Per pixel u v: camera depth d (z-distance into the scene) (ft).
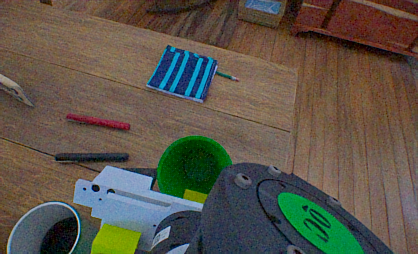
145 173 0.768
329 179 4.125
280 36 6.238
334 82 5.446
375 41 5.743
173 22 6.237
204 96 1.667
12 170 1.326
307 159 4.308
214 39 5.968
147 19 6.234
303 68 5.665
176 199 0.580
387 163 4.381
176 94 1.694
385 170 4.298
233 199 0.189
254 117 1.647
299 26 6.001
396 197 4.029
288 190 0.259
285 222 0.194
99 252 0.538
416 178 4.254
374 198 3.992
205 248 0.201
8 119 1.502
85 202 0.651
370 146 4.560
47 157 1.383
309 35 6.363
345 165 4.296
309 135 4.596
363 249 0.213
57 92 1.645
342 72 5.655
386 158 4.439
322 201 0.275
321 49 6.073
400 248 3.583
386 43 5.700
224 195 0.193
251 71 1.891
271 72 1.901
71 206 0.957
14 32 1.955
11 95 1.523
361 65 5.851
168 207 0.594
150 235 0.602
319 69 5.649
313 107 4.988
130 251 0.540
